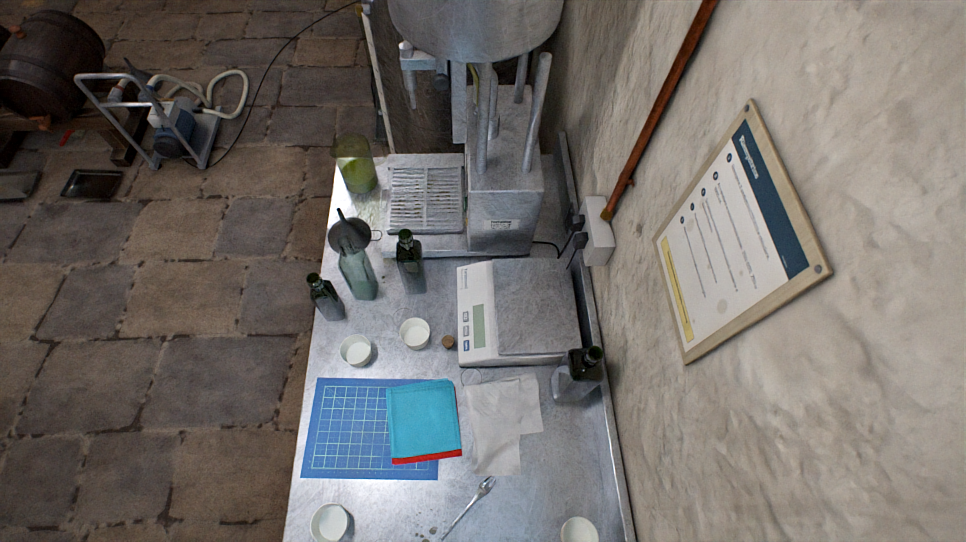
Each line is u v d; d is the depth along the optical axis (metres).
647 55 0.761
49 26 2.144
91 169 2.487
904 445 0.332
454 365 1.105
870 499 0.360
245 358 2.025
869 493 0.361
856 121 0.365
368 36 1.293
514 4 0.645
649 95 0.757
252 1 3.267
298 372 1.996
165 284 2.192
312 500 0.963
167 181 2.487
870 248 0.356
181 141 2.326
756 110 0.477
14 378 1.970
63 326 2.086
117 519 1.726
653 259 0.756
